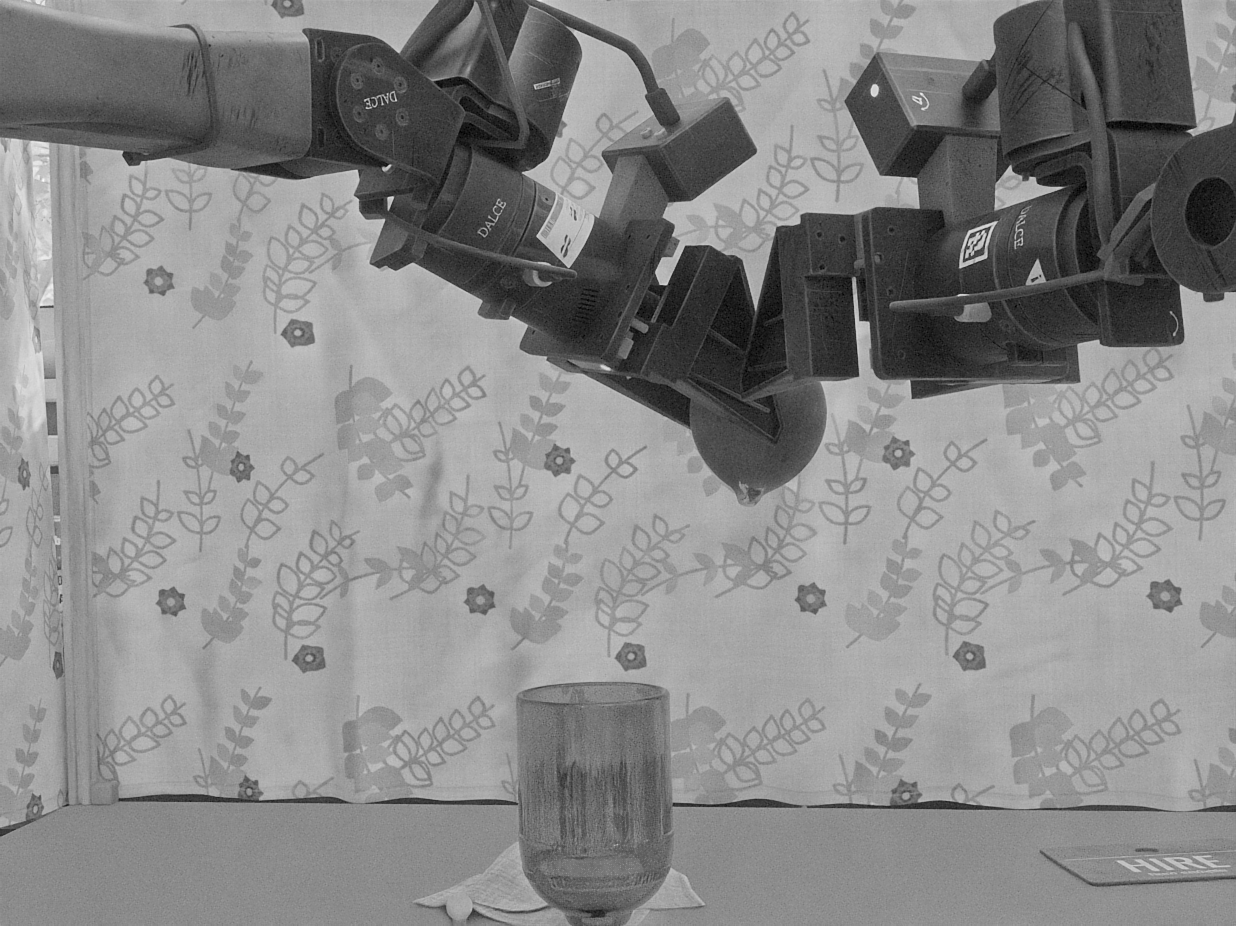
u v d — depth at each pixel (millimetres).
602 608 1682
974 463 1621
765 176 1651
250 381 1717
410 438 1712
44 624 1695
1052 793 1606
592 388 1675
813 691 1638
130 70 743
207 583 1744
